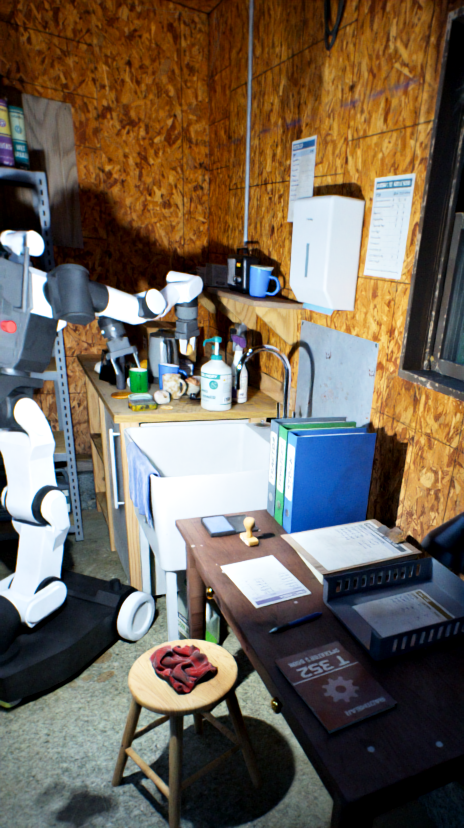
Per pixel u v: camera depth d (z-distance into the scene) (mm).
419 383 1654
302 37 2000
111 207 2882
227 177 2806
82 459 3268
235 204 2757
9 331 1584
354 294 1898
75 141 2699
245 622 1242
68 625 2091
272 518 1747
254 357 2792
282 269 2387
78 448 3306
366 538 1581
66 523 2018
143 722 1927
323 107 1938
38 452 1861
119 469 2396
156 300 1873
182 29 2720
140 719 1937
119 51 2639
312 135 2027
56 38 2516
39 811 1588
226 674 1538
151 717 1951
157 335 2557
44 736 1826
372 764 925
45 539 1996
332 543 1530
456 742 988
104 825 1572
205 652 1613
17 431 1876
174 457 2229
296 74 2071
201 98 2874
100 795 1655
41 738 1817
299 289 2005
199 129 2927
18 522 2006
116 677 2110
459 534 851
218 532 1590
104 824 1574
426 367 1762
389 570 1502
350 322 1966
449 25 1377
